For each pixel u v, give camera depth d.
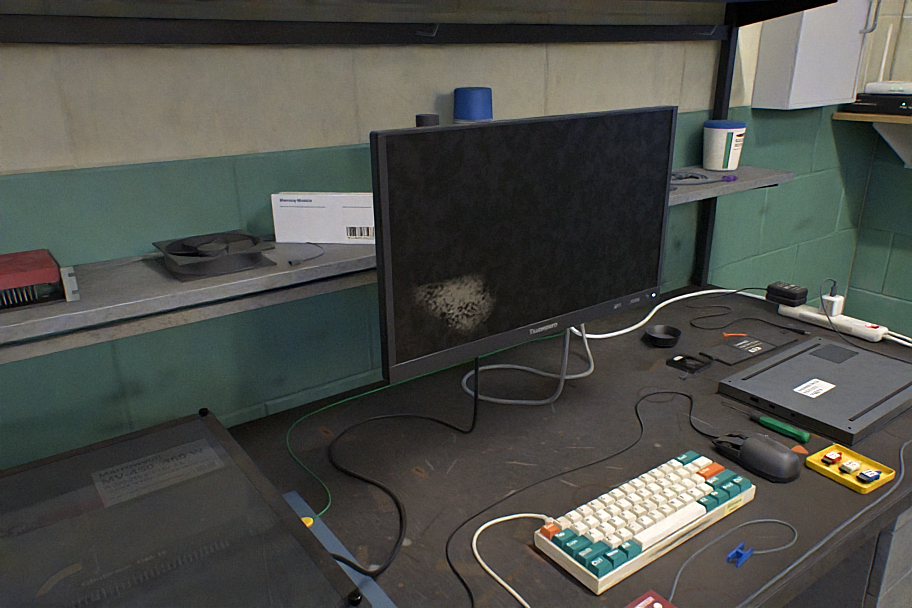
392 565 0.820
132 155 0.937
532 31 1.234
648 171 1.018
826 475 0.980
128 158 0.936
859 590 1.112
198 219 1.010
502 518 0.893
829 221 2.106
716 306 1.613
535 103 1.318
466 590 0.782
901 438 1.076
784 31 1.614
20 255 0.819
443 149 0.798
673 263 1.710
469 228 0.852
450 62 1.185
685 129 1.597
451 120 1.218
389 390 1.237
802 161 1.926
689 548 0.844
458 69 1.198
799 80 1.646
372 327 1.239
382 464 1.018
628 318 1.552
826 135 1.960
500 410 1.165
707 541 0.856
